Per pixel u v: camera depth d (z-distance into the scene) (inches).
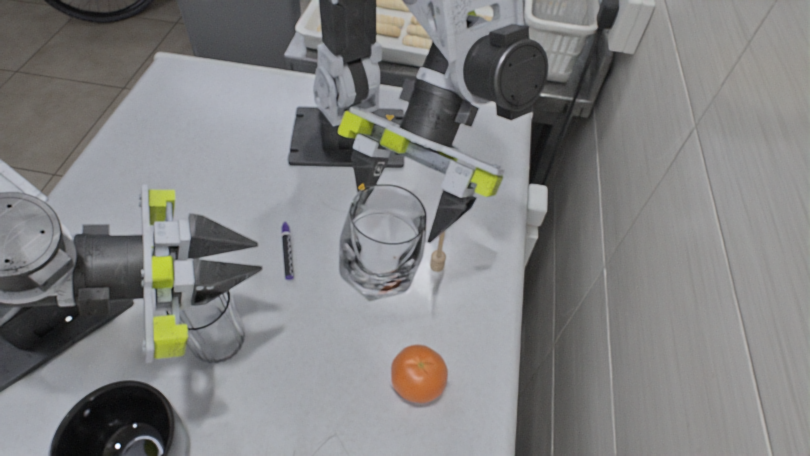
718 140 19.68
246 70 36.89
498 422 22.79
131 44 96.45
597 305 30.74
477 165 18.62
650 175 25.93
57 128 82.33
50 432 21.69
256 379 23.49
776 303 14.74
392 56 39.18
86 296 15.32
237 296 25.99
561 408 34.44
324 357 24.26
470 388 23.66
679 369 19.67
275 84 36.08
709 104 20.99
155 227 17.37
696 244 20.03
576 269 36.73
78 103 86.07
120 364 23.62
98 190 29.72
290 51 40.07
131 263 16.01
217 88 35.57
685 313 19.97
